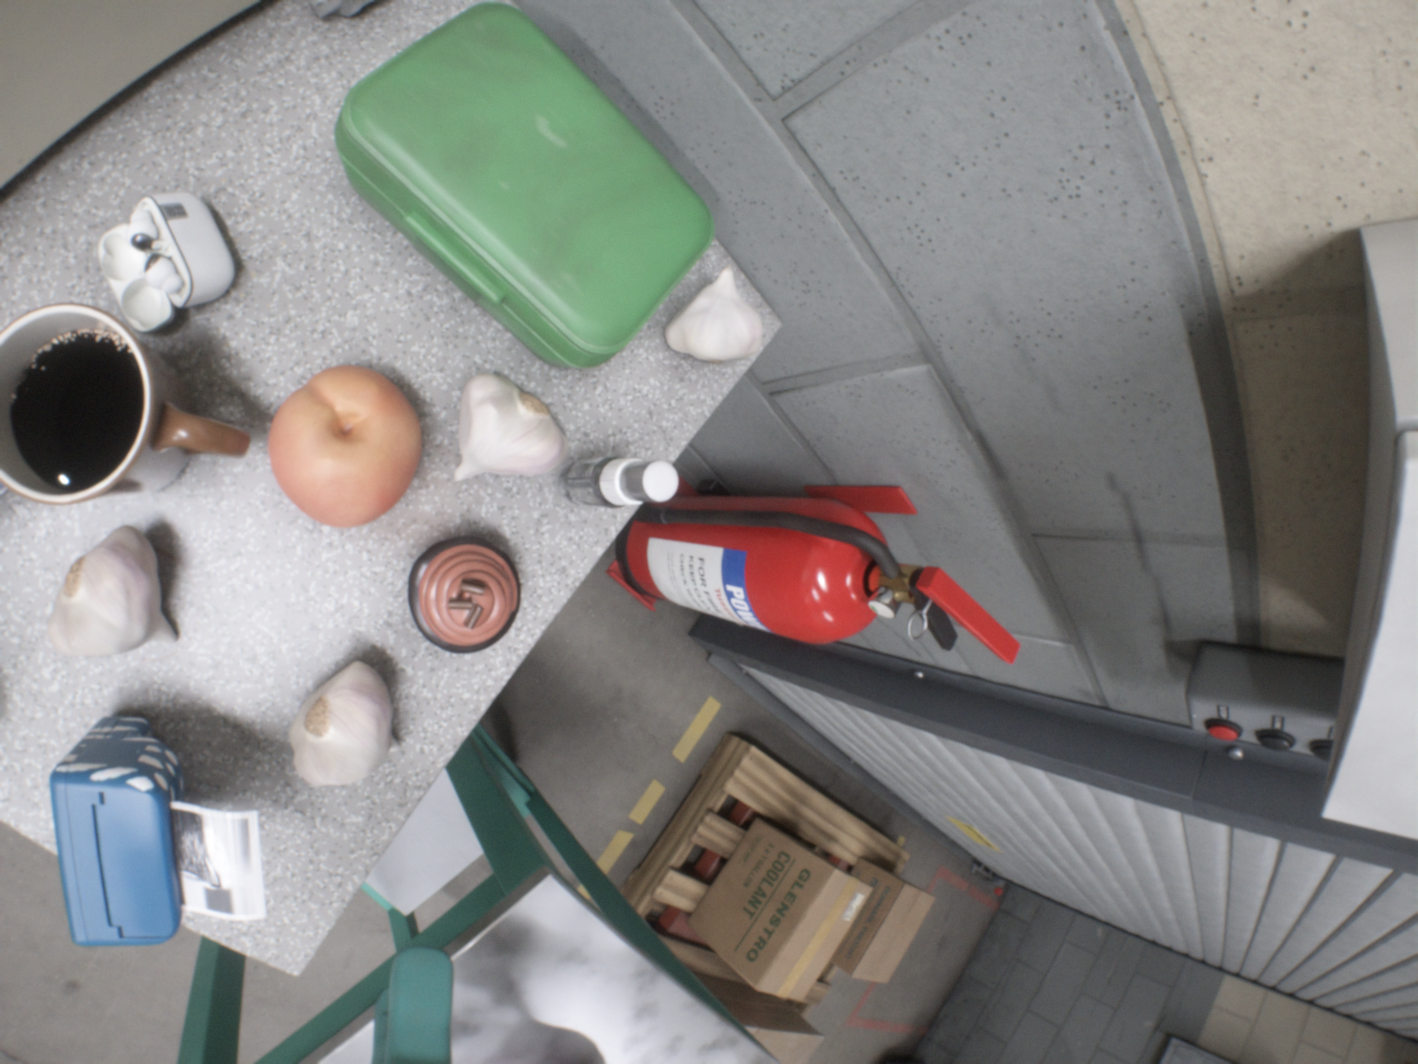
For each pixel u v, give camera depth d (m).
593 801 1.373
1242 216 0.209
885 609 0.502
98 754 0.177
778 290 0.455
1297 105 0.158
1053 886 1.936
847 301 0.422
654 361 0.412
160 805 0.180
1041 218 0.282
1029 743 0.767
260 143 0.253
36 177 0.181
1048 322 0.333
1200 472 0.339
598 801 1.380
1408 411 0.123
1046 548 0.510
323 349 0.289
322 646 0.295
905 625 0.850
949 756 1.101
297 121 0.263
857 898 1.323
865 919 1.622
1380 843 0.383
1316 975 0.968
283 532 0.281
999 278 0.330
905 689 0.980
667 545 0.706
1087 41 0.195
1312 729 0.353
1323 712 0.341
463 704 0.343
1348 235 0.179
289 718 0.283
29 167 0.178
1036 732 0.771
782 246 0.413
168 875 0.178
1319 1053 1.324
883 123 0.290
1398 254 0.150
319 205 0.278
